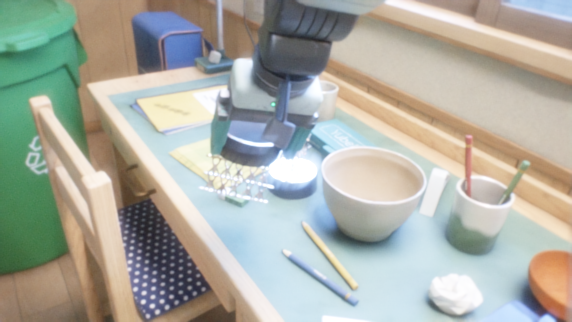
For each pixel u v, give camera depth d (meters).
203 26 1.890
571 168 0.781
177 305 0.942
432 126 1.010
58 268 1.657
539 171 0.828
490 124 0.892
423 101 1.012
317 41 0.423
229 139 0.552
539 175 0.830
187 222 0.758
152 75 1.311
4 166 1.406
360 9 0.343
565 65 0.735
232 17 1.651
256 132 0.575
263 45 0.427
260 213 0.780
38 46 1.330
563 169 0.787
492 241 0.702
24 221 1.534
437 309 0.618
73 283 1.599
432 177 0.796
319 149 0.967
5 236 1.527
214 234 0.729
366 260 0.693
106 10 2.293
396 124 1.078
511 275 0.679
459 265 0.693
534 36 0.807
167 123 1.029
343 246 0.717
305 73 0.436
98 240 0.745
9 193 1.457
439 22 0.917
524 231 0.770
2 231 1.513
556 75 0.752
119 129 1.025
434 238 0.745
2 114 1.331
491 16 0.865
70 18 1.441
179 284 0.970
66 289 1.574
